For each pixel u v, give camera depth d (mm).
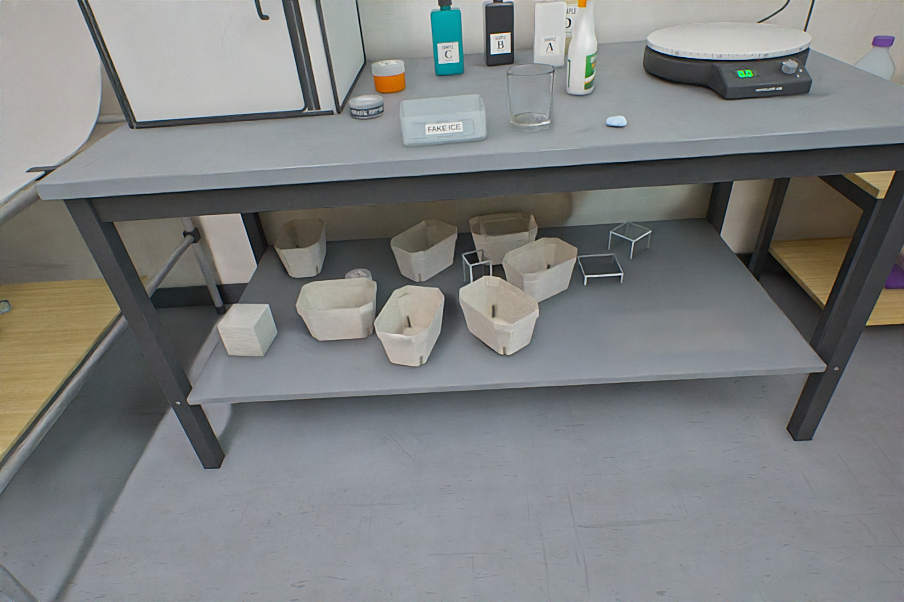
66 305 1401
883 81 1018
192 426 1262
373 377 1226
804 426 1268
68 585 1134
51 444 1454
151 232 1775
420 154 881
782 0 1393
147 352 1131
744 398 1416
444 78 1258
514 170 913
